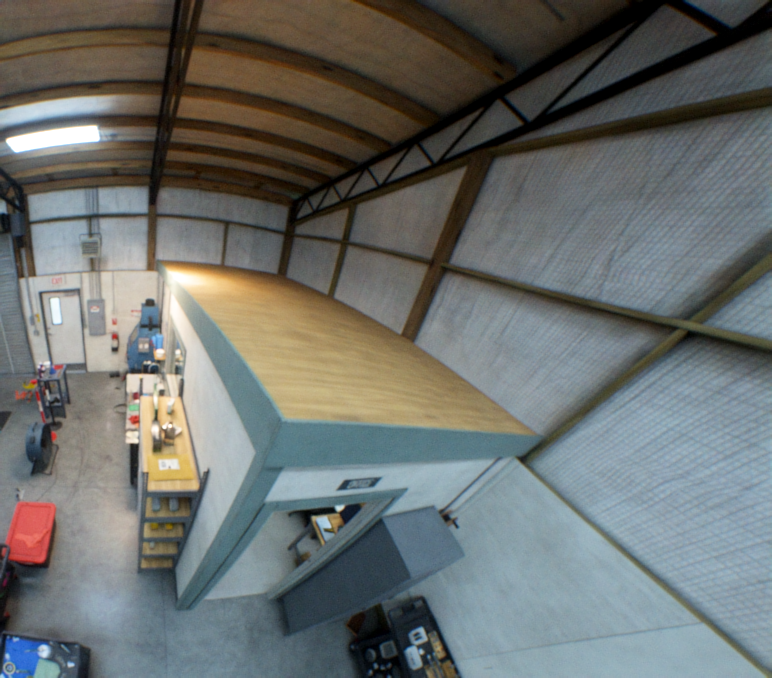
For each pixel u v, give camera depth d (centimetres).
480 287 108.5
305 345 128.0
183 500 217.7
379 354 136.6
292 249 409.8
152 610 258.6
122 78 129.7
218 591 271.3
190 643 230.5
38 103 152.6
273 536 319.1
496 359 107.3
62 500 365.8
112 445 448.0
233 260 455.8
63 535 325.8
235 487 122.5
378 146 138.7
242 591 268.9
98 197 377.5
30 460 378.5
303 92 114.2
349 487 105.7
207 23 72.4
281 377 96.7
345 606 150.1
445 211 115.9
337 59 74.9
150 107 171.8
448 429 74.4
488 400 108.0
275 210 372.0
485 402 104.3
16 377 628.4
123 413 512.9
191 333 213.4
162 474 189.1
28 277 473.4
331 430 75.8
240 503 112.6
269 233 407.5
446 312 147.9
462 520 136.1
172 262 418.7
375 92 84.8
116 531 332.0
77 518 345.1
